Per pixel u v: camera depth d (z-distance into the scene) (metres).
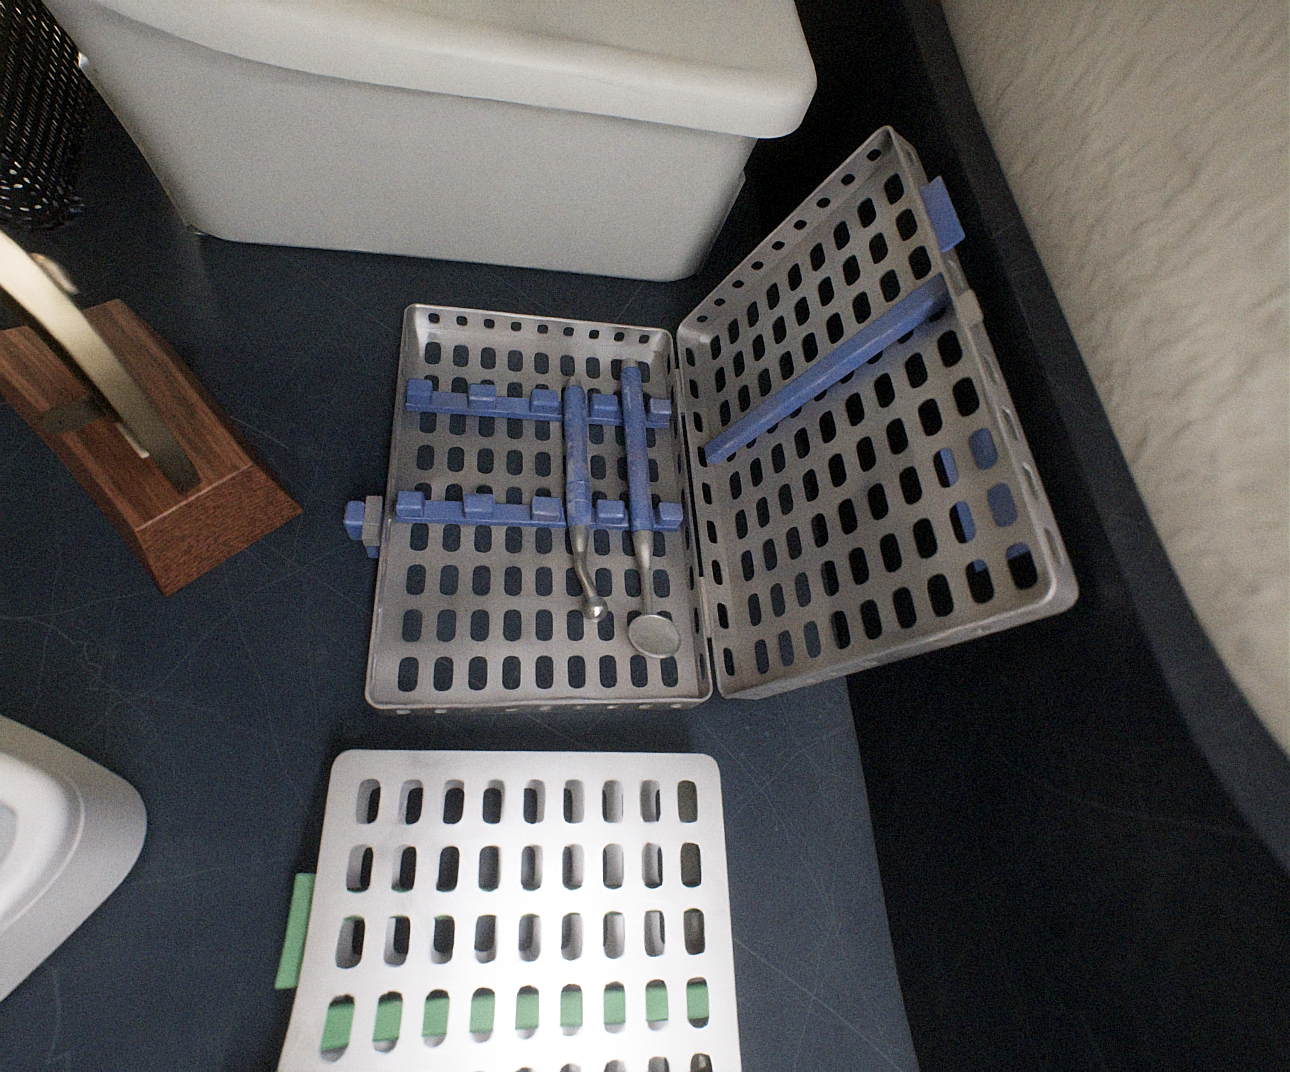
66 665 0.261
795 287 0.401
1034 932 0.209
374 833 0.228
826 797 0.299
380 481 0.321
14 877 0.191
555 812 0.243
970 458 0.230
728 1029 0.224
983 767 0.233
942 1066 0.249
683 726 0.300
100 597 0.274
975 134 0.270
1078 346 0.226
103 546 0.283
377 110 0.298
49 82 0.383
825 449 0.286
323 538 0.304
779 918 0.273
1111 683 0.187
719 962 0.232
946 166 0.268
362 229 0.359
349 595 0.295
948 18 0.306
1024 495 0.197
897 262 0.273
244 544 0.292
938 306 0.248
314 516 0.307
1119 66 0.225
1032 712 0.214
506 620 0.304
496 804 0.271
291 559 0.297
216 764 0.257
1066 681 0.202
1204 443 0.186
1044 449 0.215
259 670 0.275
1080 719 0.196
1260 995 0.165
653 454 0.358
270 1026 0.228
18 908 0.194
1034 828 0.210
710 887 0.242
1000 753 0.226
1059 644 0.205
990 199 0.252
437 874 0.255
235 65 0.279
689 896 0.239
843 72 0.355
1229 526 0.180
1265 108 0.190
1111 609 0.188
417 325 0.361
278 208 0.342
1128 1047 0.189
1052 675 0.207
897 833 0.278
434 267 0.384
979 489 0.225
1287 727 0.171
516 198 0.348
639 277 0.406
